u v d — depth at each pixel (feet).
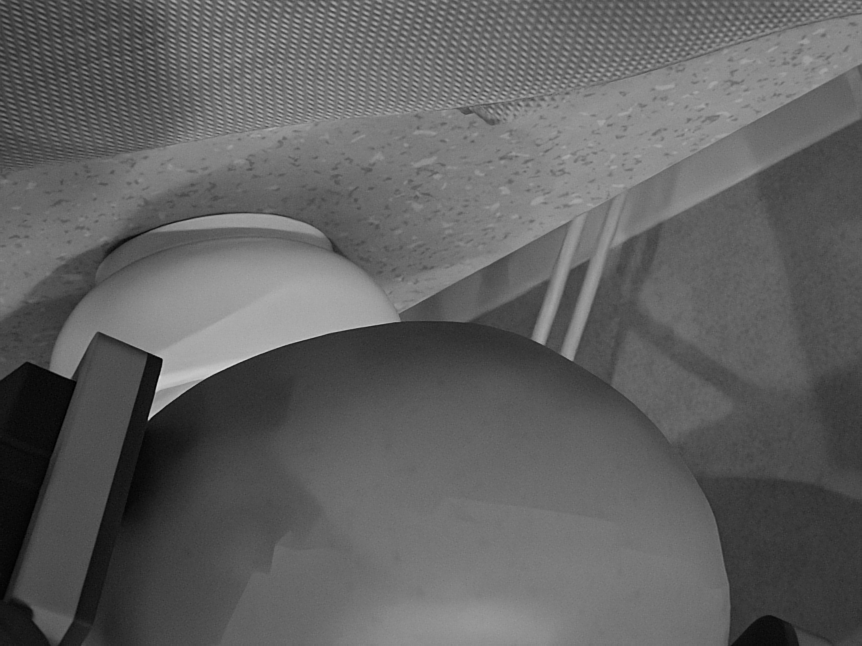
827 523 7.382
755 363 7.805
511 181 1.389
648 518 0.477
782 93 1.332
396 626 0.444
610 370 8.399
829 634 7.272
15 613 0.379
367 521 0.449
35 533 0.406
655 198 8.360
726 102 1.328
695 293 8.123
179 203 1.310
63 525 0.413
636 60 1.114
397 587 0.445
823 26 1.240
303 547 0.446
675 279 8.224
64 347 1.305
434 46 1.058
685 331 8.122
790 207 7.836
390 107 1.149
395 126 1.259
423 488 0.454
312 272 1.291
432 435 0.463
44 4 0.968
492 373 0.483
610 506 0.468
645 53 1.107
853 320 7.486
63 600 0.394
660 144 1.377
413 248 1.480
